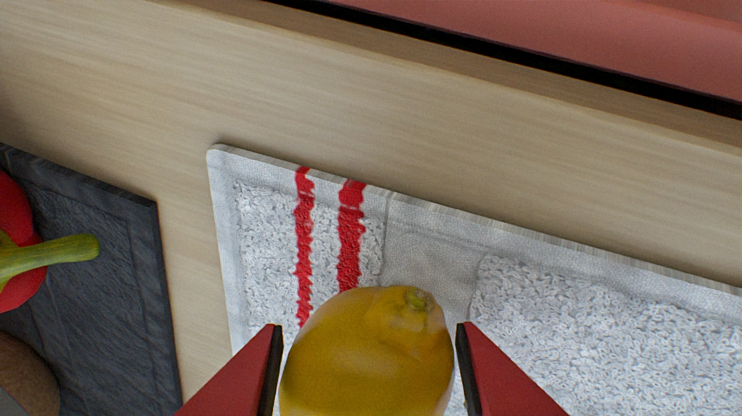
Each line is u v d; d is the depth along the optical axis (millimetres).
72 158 201
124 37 162
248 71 153
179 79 163
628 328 150
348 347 140
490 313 165
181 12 150
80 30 166
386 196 155
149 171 190
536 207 144
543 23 138
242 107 160
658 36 130
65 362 290
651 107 131
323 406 140
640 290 142
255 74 153
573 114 128
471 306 166
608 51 136
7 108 198
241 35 147
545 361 168
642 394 161
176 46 157
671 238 136
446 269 161
